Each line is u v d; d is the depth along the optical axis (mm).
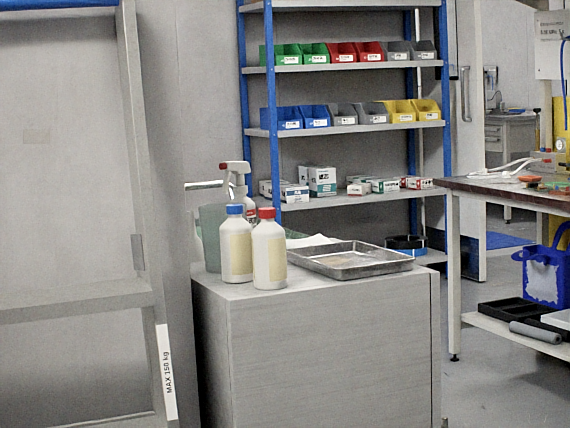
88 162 1654
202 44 5448
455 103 5693
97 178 1664
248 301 1666
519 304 4263
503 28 8491
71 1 1563
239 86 5569
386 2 5377
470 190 3840
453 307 4141
